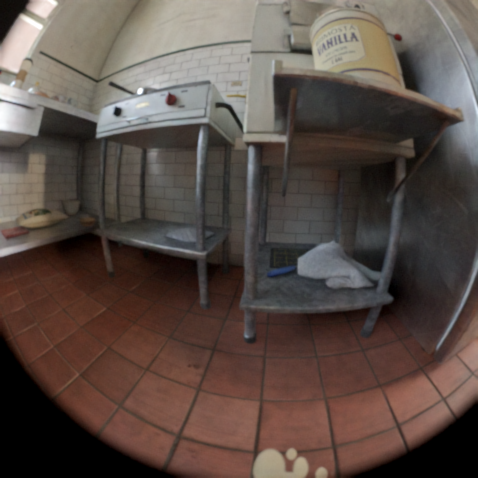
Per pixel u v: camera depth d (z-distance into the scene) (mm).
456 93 235
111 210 1064
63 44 452
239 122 744
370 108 209
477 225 202
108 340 271
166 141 769
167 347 345
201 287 573
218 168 994
